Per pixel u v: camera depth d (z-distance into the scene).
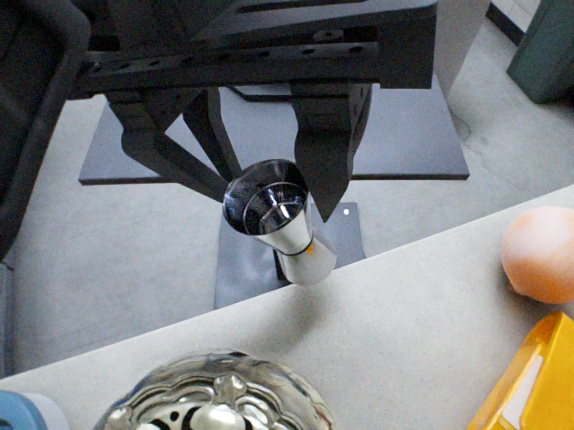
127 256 1.183
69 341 1.029
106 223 1.237
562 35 1.463
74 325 1.054
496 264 0.283
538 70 1.663
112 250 1.189
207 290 1.150
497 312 0.263
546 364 0.198
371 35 0.108
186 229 1.252
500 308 0.265
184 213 1.283
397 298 0.263
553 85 1.634
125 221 1.248
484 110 1.699
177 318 1.096
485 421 0.205
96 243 1.196
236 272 1.176
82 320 1.064
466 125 1.632
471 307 0.264
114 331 1.058
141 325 1.075
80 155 1.377
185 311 1.110
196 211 1.291
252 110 0.387
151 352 0.230
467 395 0.232
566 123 1.717
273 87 0.395
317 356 0.238
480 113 1.684
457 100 1.716
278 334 0.243
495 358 0.246
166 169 0.147
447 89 1.454
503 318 0.261
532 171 1.526
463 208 1.393
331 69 0.096
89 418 0.206
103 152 0.344
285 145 0.365
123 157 0.343
